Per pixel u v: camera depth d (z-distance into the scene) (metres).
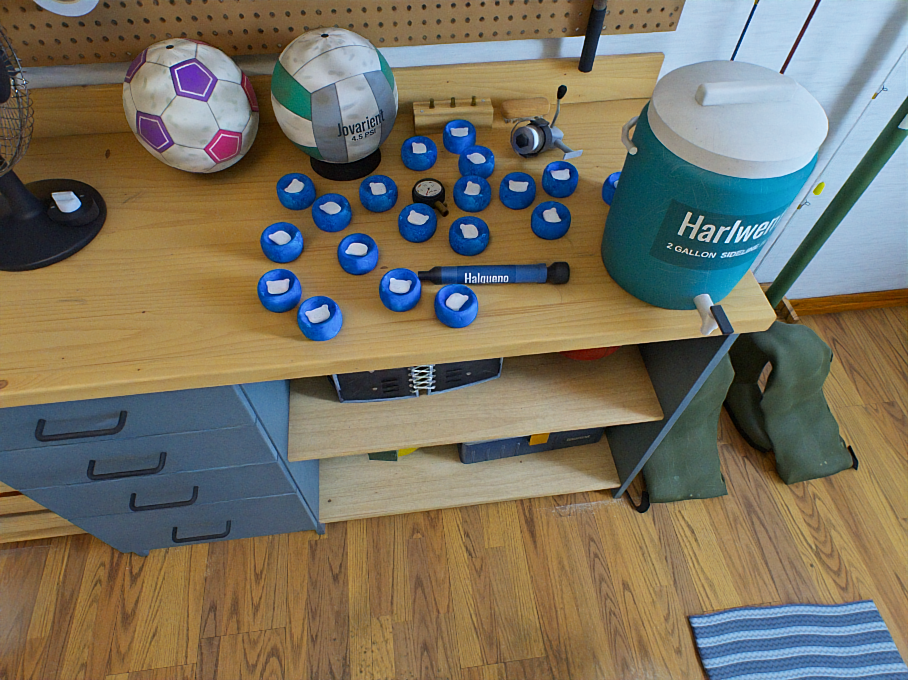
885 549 1.540
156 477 1.086
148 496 1.153
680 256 0.776
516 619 1.432
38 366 0.804
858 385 1.832
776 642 1.404
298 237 0.906
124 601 1.445
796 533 1.562
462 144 1.057
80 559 1.502
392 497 1.508
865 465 1.677
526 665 1.375
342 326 0.850
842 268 1.813
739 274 0.820
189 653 1.382
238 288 0.889
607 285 0.901
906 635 1.422
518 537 1.547
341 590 1.466
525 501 1.604
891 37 1.174
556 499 1.608
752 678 1.360
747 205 0.692
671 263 0.792
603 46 1.112
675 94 0.704
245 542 1.531
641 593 1.470
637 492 1.622
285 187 0.981
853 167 1.460
